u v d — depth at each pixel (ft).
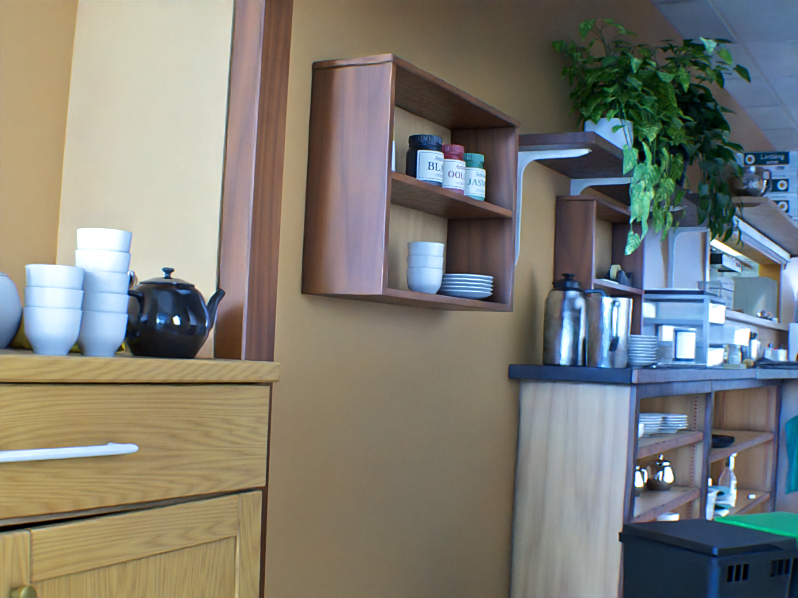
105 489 4.301
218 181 5.860
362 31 7.122
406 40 7.655
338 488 6.928
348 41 6.970
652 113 10.028
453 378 8.370
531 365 9.194
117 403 4.367
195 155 5.956
